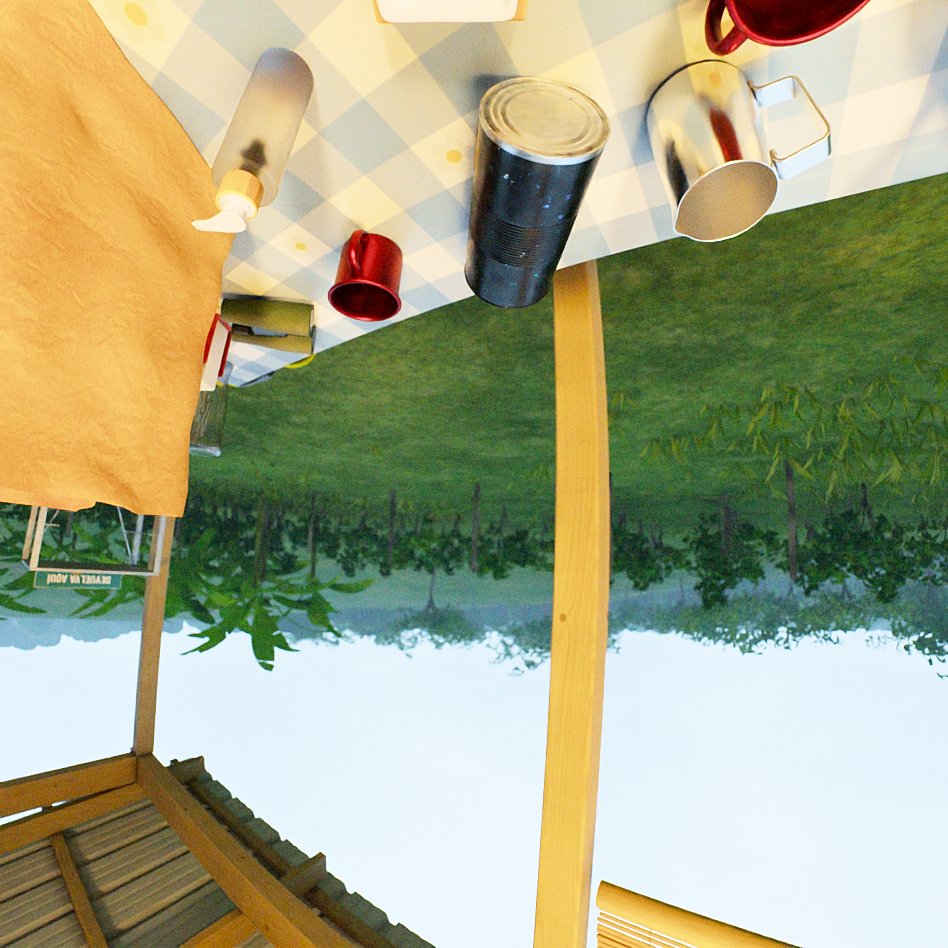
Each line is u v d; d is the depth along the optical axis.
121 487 0.278
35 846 1.392
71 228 0.226
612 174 0.364
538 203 0.300
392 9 0.203
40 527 1.319
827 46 0.222
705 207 0.307
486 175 0.297
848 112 0.263
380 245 0.462
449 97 0.298
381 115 0.315
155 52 0.248
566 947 0.613
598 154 0.269
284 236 0.467
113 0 0.211
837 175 0.320
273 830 1.727
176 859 1.494
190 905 1.254
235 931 1.092
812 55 0.230
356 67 0.272
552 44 0.251
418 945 1.184
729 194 0.298
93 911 1.121
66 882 1.221
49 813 1.434
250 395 3.194
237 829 1.656
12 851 1.336
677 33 0.234
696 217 0.305
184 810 1.438
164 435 0.328
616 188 0.380
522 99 0.271
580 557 0.787
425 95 0.296
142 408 0.300
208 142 0.331
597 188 0.383
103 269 0.253
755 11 0.180
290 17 0.234
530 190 0.288
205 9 0.224
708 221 0.302
